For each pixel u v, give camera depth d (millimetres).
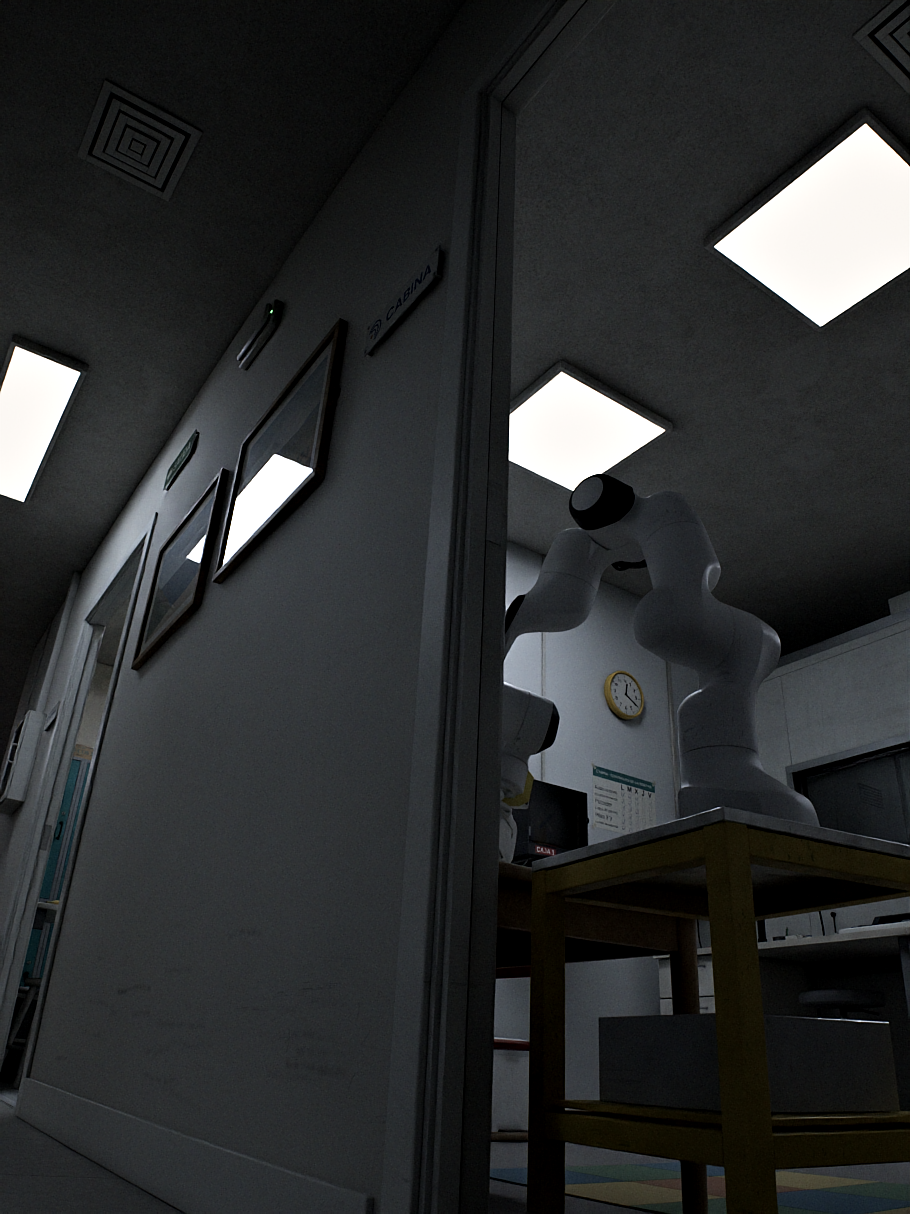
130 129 2495
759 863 973
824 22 2136
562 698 4260
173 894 1873
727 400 3436
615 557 1588
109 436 3848
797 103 2339
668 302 3013
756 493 3971
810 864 979
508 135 1792
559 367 3281
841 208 2587
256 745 1719
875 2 2078
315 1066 1161
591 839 4035
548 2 1635
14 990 3468
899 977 3558
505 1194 1782
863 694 4126
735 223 2663
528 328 3162
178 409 3663
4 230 2857
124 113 2466
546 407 3484
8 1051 3750
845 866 1005
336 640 1545
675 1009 1435
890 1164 2555
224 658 2080
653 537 1430
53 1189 1416
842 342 3121
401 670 1305
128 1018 1884
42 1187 1422
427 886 1049
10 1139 1968
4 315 3211
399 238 1966
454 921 1026
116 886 2290
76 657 4134
